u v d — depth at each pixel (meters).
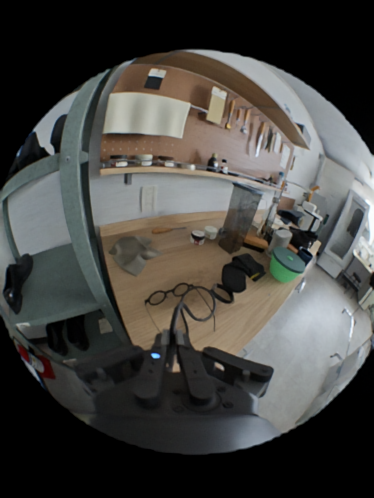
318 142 1.297
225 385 0.056
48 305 0.242
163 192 0.637
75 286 0.326
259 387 0.054
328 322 1.222
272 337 1.097
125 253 0.482
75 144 0.115
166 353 0.100
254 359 0.918
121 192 0.519
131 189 0.538
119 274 0.407
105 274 0.672
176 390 0.051
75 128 0.096
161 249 0.547
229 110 0.450
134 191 0.552
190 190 0.716
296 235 0.734
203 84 0.327
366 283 1.453
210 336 0.307
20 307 0.166
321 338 1.038
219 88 0.366
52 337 0.360
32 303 0.213
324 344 0.961
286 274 0.468
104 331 0.532
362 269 1.679
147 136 0.416
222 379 0.077
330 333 1.073
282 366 0.841
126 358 0.075
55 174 0.296
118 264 0.437
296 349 0.971
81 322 0.497
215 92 0.354
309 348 0.958
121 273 0.412
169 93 0.317
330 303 1.518
